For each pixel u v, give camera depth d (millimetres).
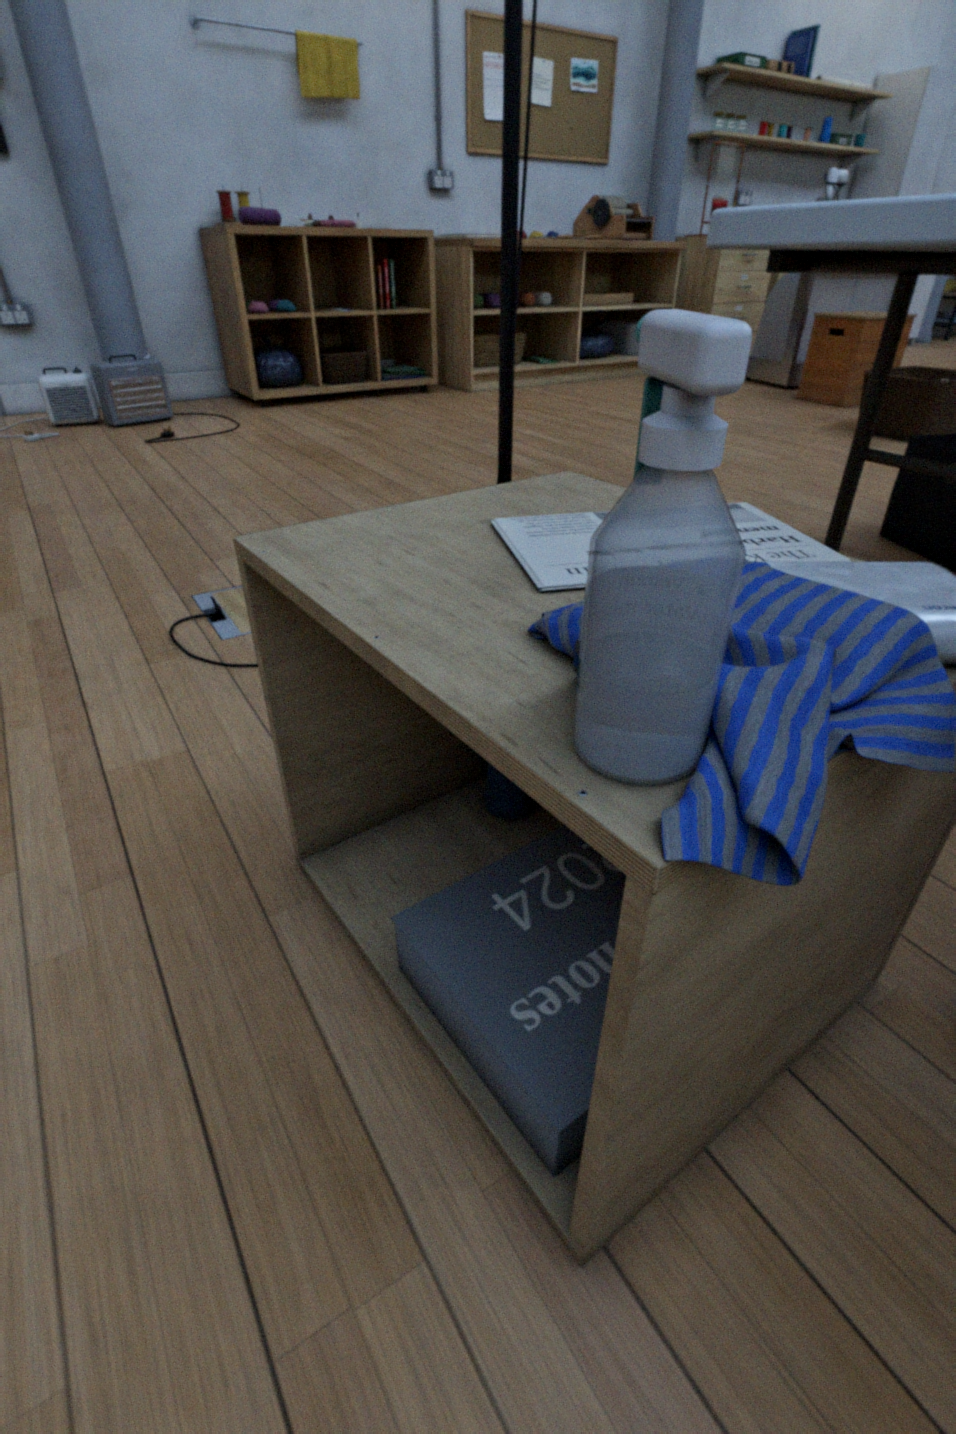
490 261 4571
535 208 4578
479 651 495
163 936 840
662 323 292
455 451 2959
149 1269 563
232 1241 579
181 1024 743
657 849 329
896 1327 534
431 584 596
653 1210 599
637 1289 553
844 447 3041
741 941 436
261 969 801
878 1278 559
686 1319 537
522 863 810
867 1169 626
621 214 4474
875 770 443
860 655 431
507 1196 608
